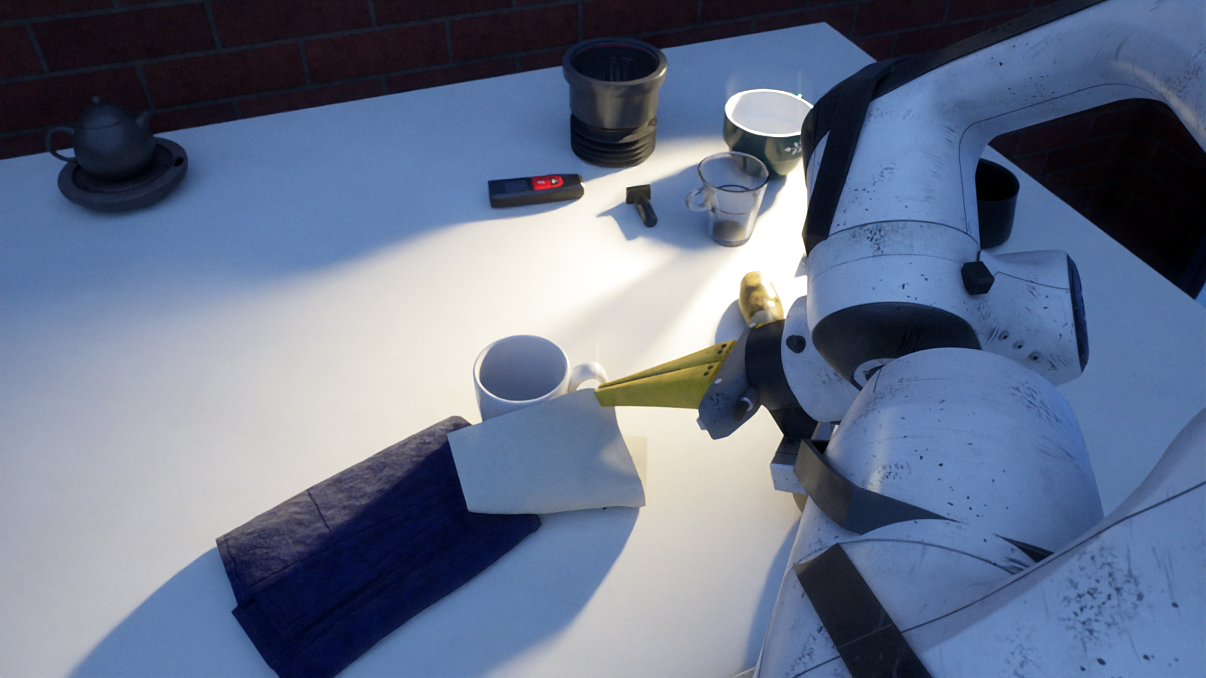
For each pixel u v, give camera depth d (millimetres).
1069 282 512
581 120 1149
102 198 1048
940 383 338
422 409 856
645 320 958
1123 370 919
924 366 354
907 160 472
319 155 1187
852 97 491
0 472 789
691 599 712
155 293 972
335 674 650
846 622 264
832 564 289
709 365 662
